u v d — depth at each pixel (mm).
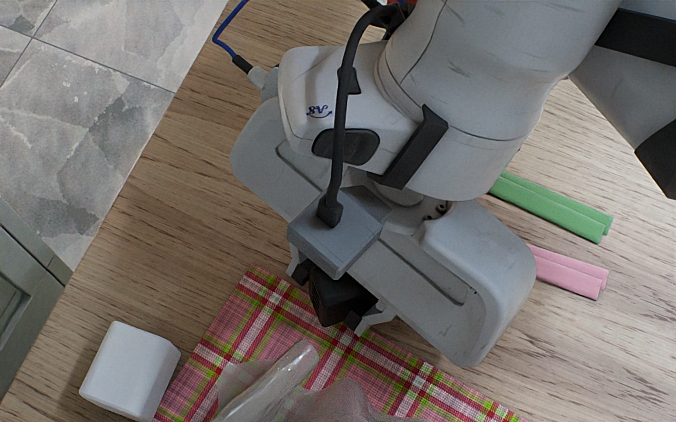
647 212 637
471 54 403
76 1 1742
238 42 688
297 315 607
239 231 631
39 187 1596
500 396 589
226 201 640
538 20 384
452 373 595
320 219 451
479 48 398
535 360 598
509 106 423
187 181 646
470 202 515
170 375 581
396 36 445
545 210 636
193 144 656
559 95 672
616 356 599
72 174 1606
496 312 480
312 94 439
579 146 656
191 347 601
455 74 415
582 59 418
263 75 533
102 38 1710
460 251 482
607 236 630
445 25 404
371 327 606
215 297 614
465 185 455
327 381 590
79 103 1659
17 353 900
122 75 1681
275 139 527
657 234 631
